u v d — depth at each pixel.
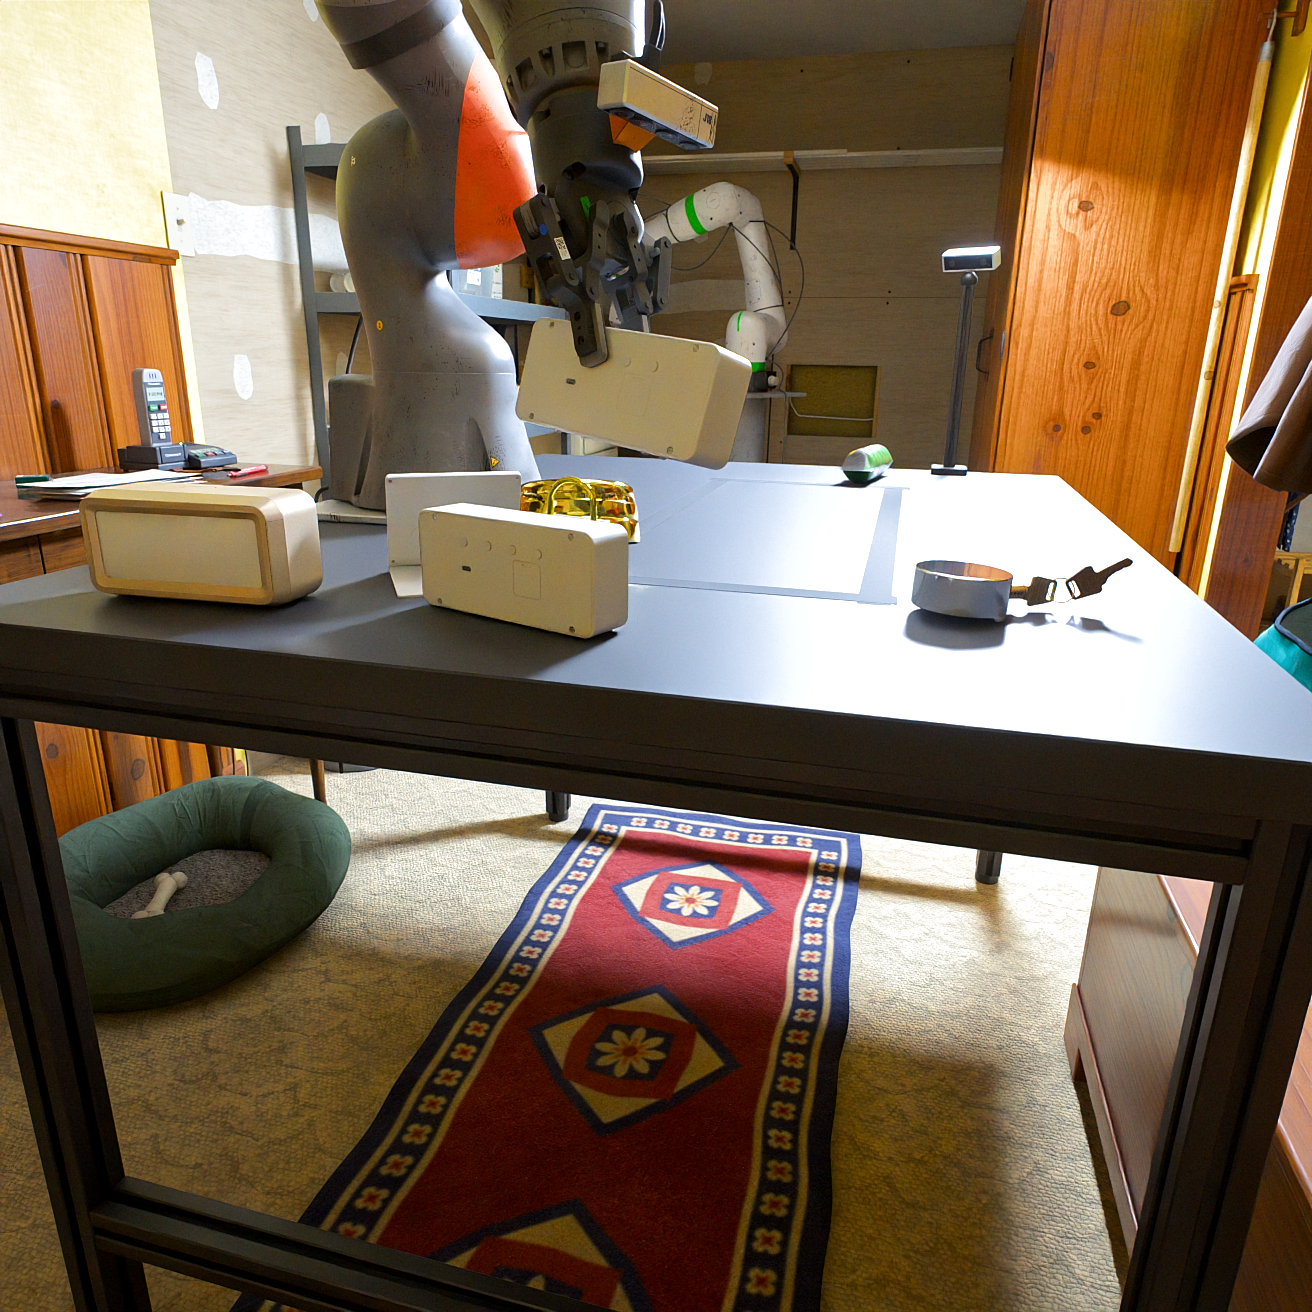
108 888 1.641
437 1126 1.240
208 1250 0.833
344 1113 1.269
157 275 1.833
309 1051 1.380
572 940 1.642
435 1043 1.384
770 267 3.172
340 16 0.907
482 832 2.021
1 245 1.519
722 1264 1.057
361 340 2.554
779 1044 1.399
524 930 1.661
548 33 0.605
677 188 3.986
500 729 0.598
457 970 1.567
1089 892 1.828
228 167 2.013
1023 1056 1.392
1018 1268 1.066
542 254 0.612
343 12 0.902
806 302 3.988
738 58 3.772
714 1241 1.084
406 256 1.068
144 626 0.669
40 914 0.785
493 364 1.105
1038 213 2.179
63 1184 0.868
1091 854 0.521
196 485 0.747
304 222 2.237
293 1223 0.856
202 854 1.827
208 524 0.700
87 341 1.697
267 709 0.642
